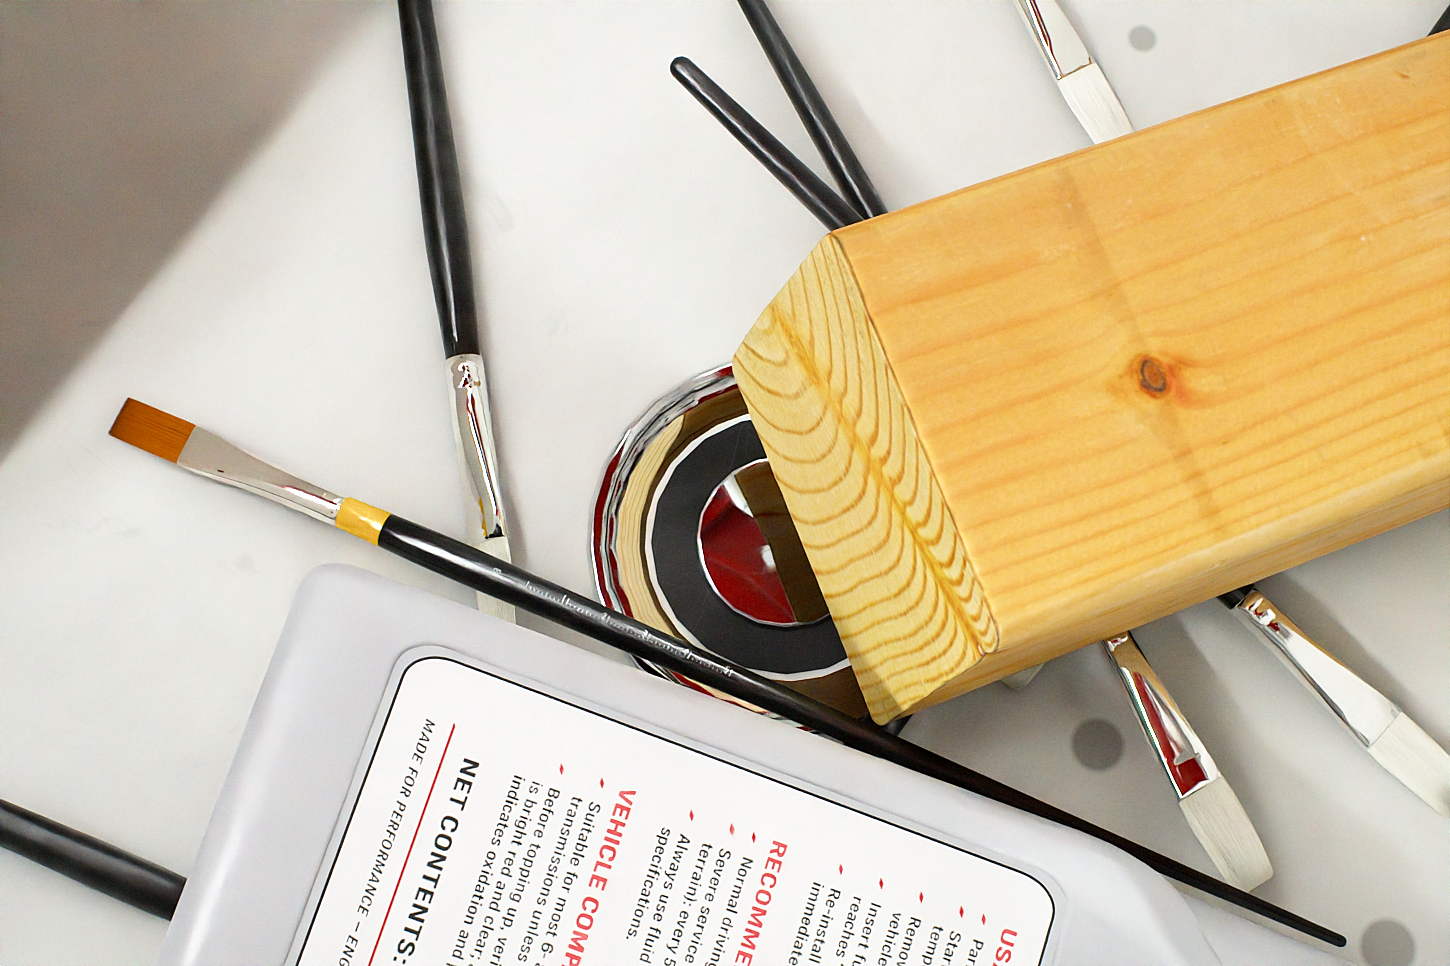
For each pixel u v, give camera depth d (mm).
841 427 566
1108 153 553
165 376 642
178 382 642
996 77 678
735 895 548
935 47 679
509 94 668
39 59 662
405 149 662
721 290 658
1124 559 532
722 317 656
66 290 646
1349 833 631
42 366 641
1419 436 552
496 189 661
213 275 650
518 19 674
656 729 554
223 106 662
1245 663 641
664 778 551
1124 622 590
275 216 655
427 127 654
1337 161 564
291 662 545
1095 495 534
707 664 606
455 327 640
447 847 541
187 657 624
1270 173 560
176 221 653
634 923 543
